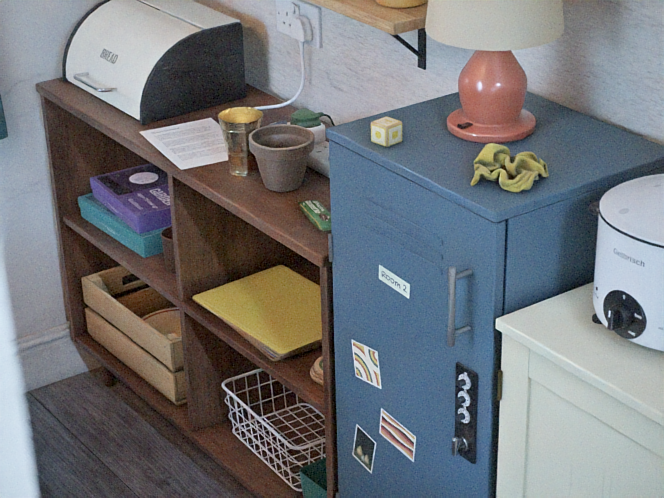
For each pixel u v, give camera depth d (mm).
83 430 3341
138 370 3276
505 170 2105
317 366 2673
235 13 3129
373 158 2200
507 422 2134
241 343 2793
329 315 2469
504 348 2085
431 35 2157
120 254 3135
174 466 3208
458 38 2113
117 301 3270
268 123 2927
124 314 3241
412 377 2307
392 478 2455
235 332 2831
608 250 1949
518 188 2055
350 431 2522
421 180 2116
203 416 3096
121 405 3429
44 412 3411
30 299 3414
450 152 2187
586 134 2235
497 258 2040
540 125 2271
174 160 2772
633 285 1926
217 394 3094
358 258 2329
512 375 2089
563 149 2186
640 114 2241
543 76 2394
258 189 2650
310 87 2977
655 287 1904
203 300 2898
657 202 1930
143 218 3095
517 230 2038
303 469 2826
